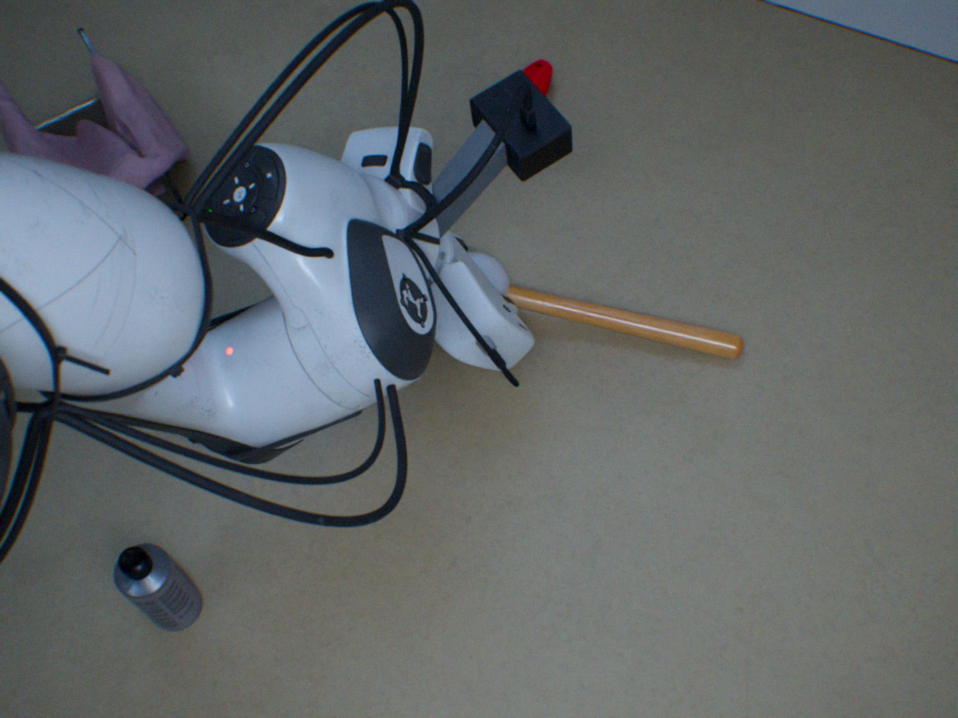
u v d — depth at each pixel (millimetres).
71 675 990
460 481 1041
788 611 971
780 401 1053
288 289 804
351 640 986
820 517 1004
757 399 1055
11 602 1021
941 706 930
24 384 595
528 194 1169
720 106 1199
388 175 916
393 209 893
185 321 634
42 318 559
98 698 979
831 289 1099
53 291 558
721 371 1070
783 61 1219
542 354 1090
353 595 1003
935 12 1166
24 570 1033
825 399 1051
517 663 968
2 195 543
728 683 949
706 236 1133
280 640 990
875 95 1192
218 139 1227
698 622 972
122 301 591
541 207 1161
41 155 1073
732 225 1137
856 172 1153
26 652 1001
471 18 1274
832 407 1047
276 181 795
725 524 1007
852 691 939
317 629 992
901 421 1037
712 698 945
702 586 985
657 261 1125
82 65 1284
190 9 1309
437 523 1026
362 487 1045
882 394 1049
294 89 691
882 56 1212
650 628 973
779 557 991
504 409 1069
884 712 931
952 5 1150
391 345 805
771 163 1165
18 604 1020
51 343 555
